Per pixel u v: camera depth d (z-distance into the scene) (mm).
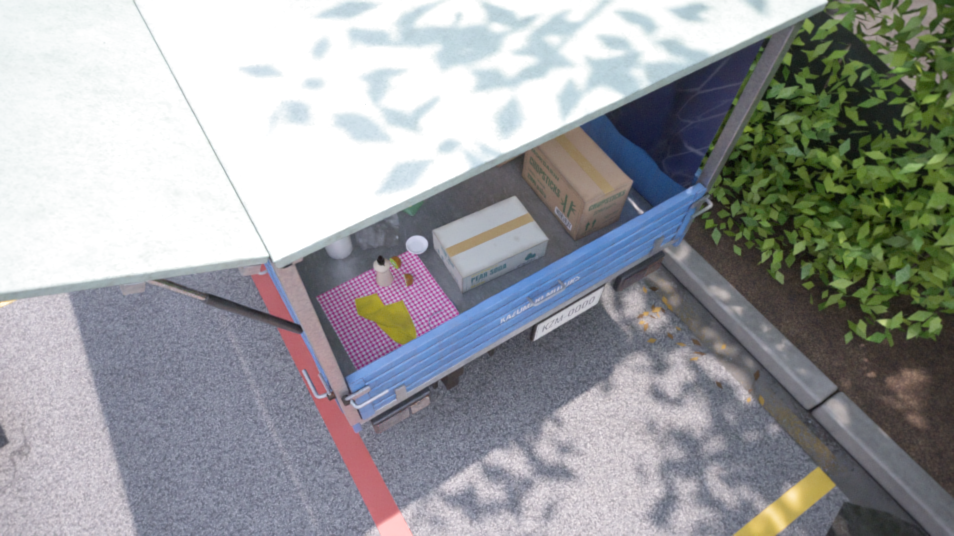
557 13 1583
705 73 1962
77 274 941
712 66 1930
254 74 1455
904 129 2582
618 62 1466
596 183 2349
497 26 1554
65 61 1315
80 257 966
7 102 1154
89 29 1440
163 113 1319
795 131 2689
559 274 2088
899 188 2693
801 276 2920
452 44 1513
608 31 1537
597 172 2381
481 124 1347
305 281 2411
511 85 1421
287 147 1312
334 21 1574
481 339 2144
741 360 3052
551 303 2263
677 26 1546
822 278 2884
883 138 2572
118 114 1257
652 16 1571
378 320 2283
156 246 1043
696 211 2402
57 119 1174
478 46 1507
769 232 3286
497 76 1441
